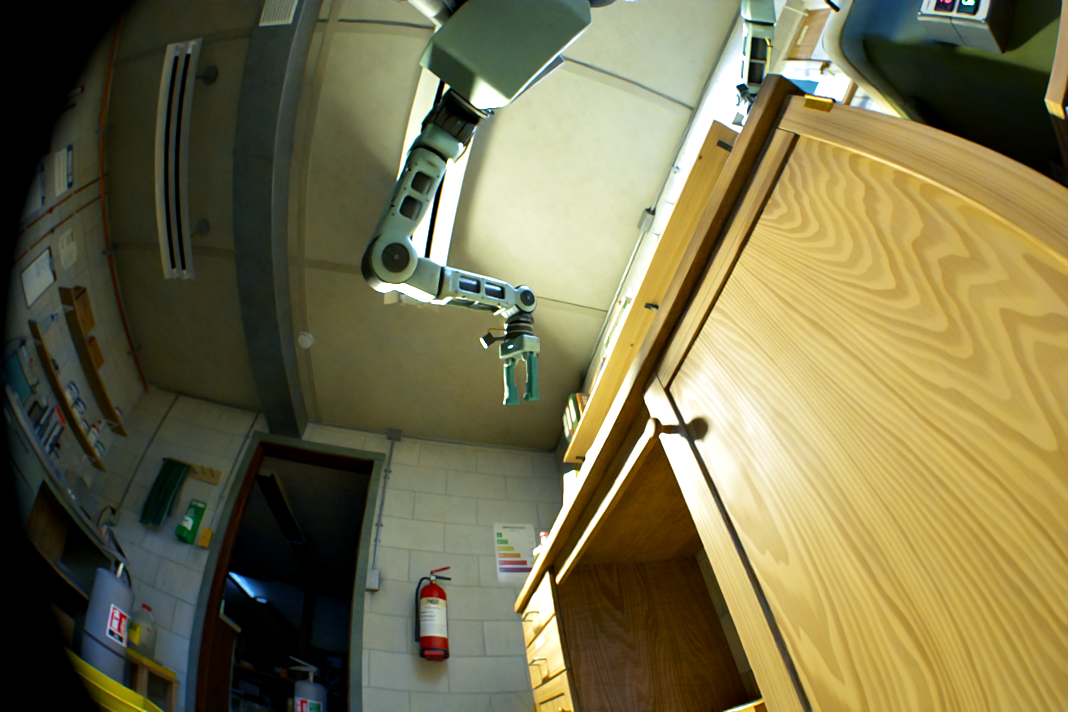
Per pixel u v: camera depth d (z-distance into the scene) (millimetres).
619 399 690
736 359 454
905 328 255
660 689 816
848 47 341
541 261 1979
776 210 410
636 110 1578
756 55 636
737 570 383
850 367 304
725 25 1340
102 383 892
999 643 123
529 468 2710
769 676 298
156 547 963
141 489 1084
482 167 1598
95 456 795
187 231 1026
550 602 957
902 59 279
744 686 870
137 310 1230
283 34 767
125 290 1106
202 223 1191
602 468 777
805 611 292
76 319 609
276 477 2460
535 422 2703
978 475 181
